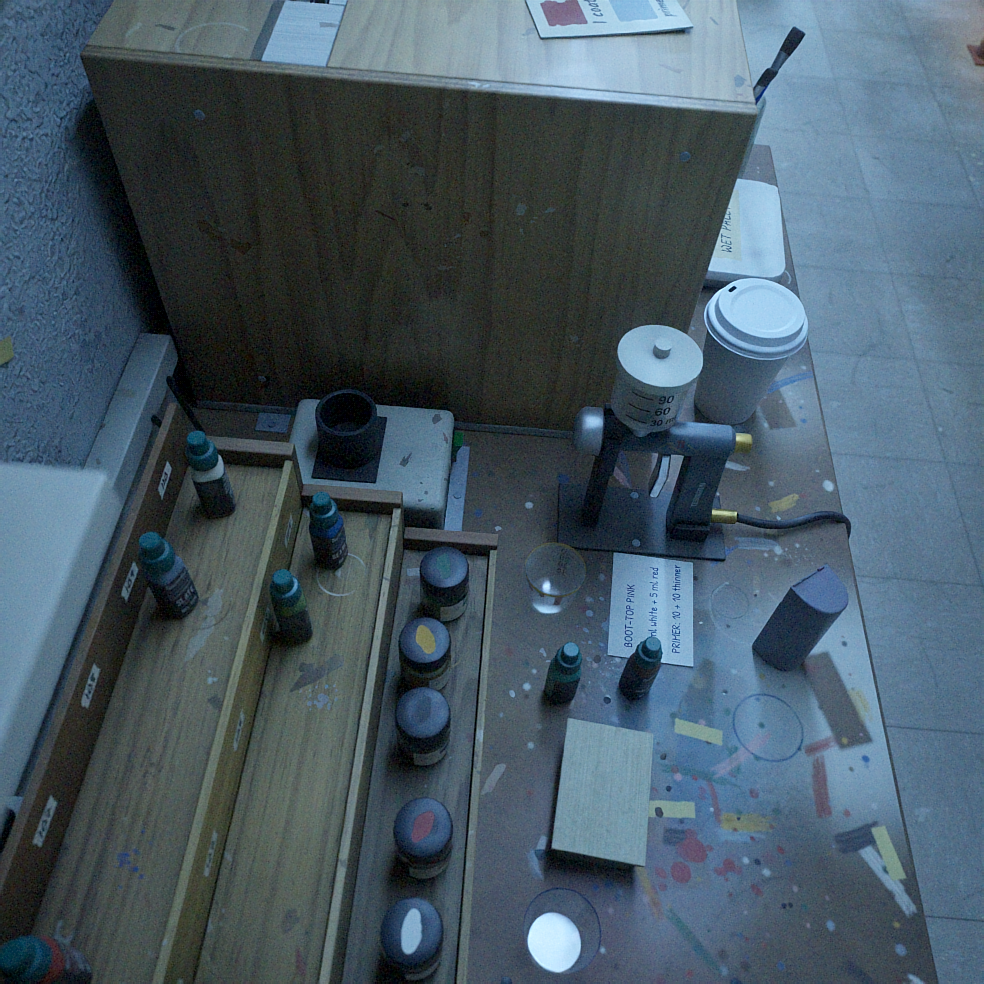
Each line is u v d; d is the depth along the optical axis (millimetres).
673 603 754
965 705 1584
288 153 620
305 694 608
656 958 598
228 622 582
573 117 584
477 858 629
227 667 564
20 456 597
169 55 576
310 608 646
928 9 3081
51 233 614
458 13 627
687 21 629
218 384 823
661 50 613
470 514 798
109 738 534
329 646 630
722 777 671
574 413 824
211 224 674
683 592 761
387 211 654
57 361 637
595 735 648
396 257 688
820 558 791
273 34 598
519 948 597
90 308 681
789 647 694
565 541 782
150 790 517
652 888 623
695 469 717
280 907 531
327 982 501
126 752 529
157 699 549
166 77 580
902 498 1845
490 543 727
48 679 243
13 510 259
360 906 579
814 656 734
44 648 239
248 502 637
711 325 792
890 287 2228
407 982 556
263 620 600
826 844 647
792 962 601
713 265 964
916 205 2430
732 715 700
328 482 734
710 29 633
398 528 682
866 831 654
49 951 418
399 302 726
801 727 698
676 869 631
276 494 631
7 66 547
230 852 547
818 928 614
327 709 603
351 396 735
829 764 682
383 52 593
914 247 2325
